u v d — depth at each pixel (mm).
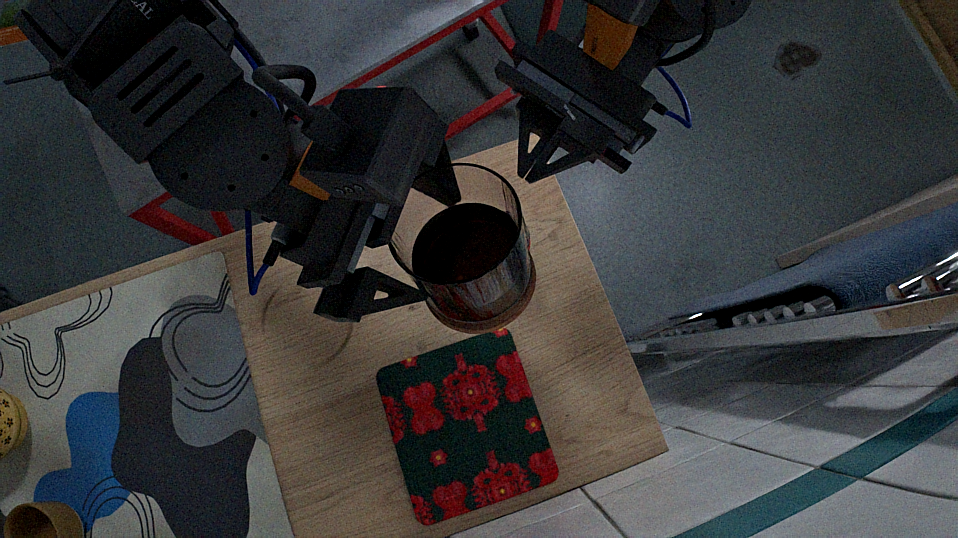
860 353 622
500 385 583
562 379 585
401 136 198
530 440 566
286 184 280
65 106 1645
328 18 935
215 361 590
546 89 333
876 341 643
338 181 200
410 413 575
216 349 593
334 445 567
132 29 248
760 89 1637
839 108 1618
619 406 576
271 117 223
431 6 940
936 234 542
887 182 1543
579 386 583
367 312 306
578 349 595
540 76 336
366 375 588
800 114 1611
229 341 596
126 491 546
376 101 204
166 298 611
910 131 1594
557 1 1104
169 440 564
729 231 1503
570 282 617
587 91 329
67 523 496
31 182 1567
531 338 599
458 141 1592
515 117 1614
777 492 353
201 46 201
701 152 1575
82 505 540
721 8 283
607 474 556
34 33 225
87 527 533
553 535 441
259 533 536
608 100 327
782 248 1487
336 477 557
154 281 617
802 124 1601
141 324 602
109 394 578
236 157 219
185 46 199
